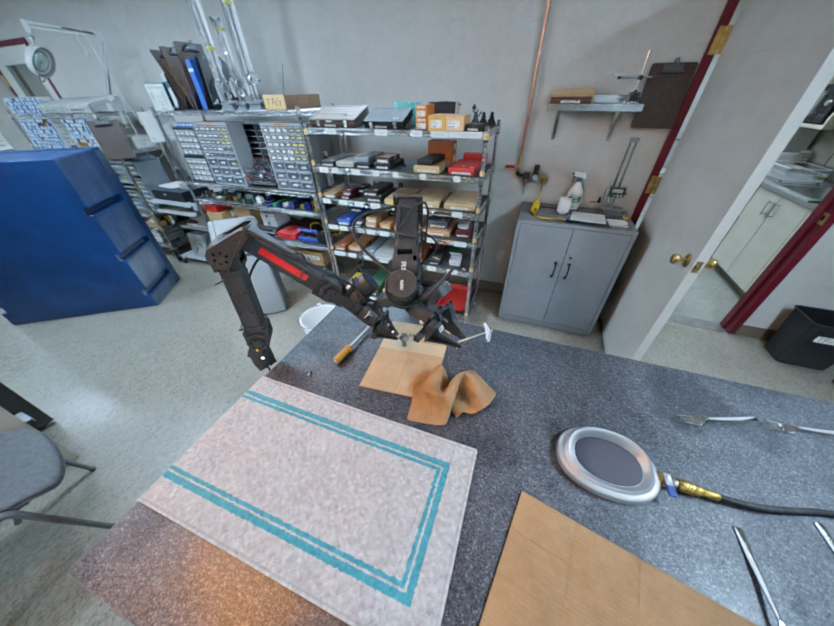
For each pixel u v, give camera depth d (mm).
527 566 491
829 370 2051
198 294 2945
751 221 2776
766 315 2211
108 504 1432
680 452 645
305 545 517
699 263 1309
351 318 1045
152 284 2830
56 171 2035
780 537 519
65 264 2394
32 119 2940
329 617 448
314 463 633
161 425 1776
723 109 1379
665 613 443
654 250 1770
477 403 736
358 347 926
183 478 611
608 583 472
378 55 2095
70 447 1669
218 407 1875
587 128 1931
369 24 2006
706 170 1401
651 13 1552
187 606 459
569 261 2059
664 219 1735
